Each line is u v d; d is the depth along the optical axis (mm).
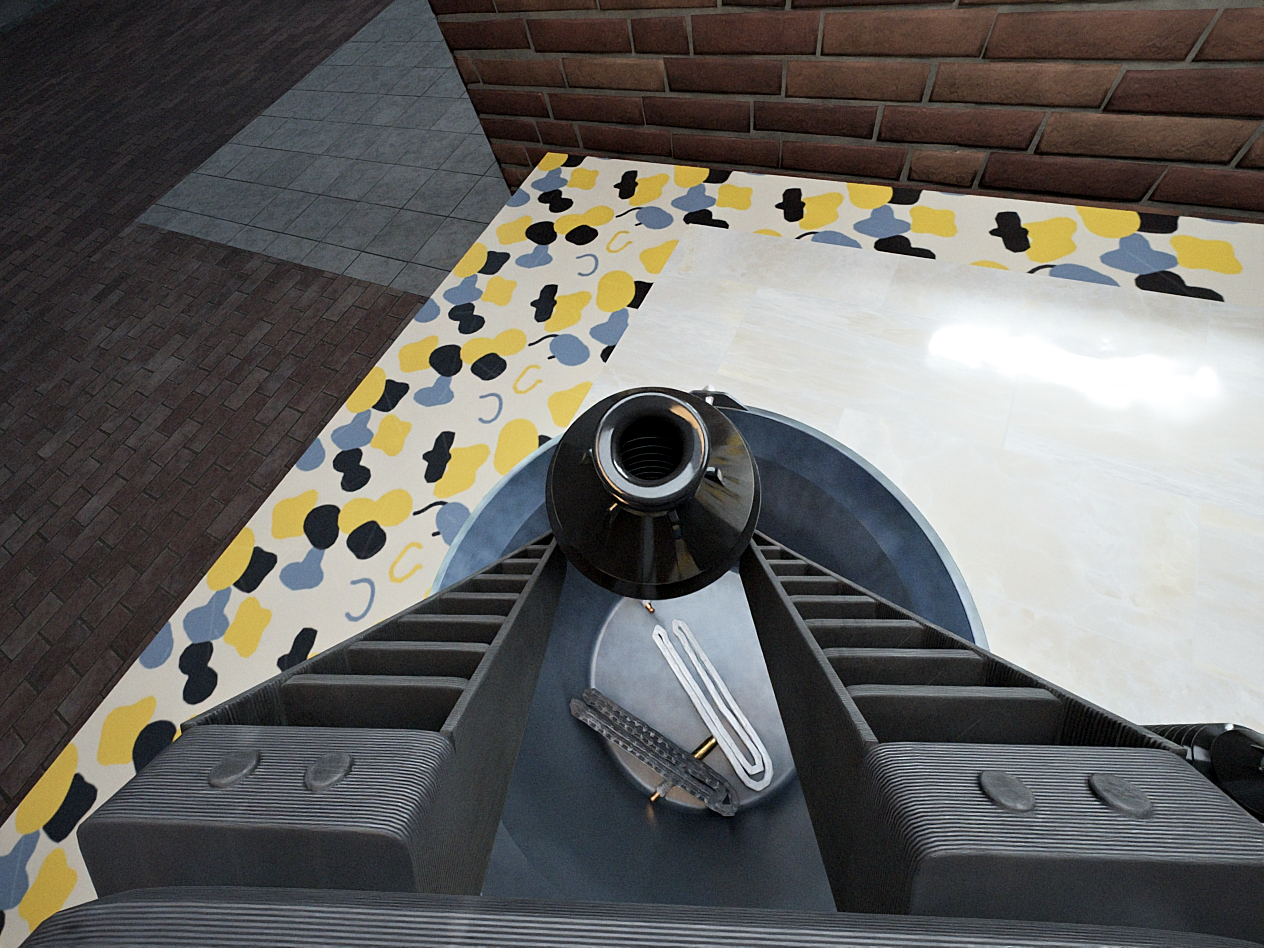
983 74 714
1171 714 409
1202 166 696
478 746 67
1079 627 450
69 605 1701
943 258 677
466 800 63
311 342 2112
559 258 839
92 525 1860
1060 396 553
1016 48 676
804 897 270
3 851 553
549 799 347
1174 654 427
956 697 64
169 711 592
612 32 892
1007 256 657
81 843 50
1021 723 65
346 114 3110
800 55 797
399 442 718
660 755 463
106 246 2922
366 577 624
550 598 116
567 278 812
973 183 840
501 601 95
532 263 847
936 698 65
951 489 530
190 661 618
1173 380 536
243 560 675
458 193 2426
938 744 55
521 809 316
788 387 629
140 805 51
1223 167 687
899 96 781
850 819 60
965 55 707
